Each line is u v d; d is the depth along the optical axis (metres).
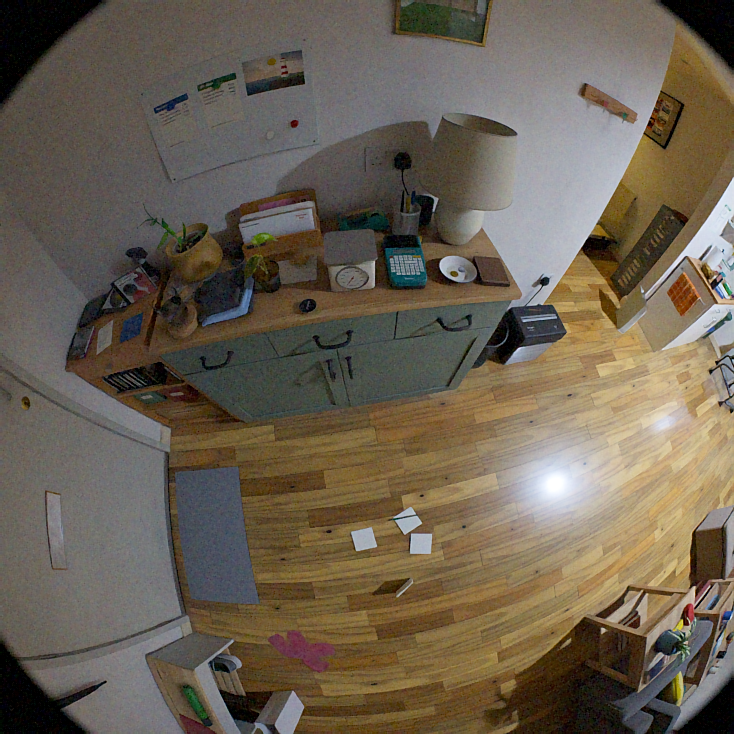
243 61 0.331
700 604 0.625
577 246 1.127
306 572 1.121
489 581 1.101
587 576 1.054
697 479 1.213
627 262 1.782
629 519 1.173
